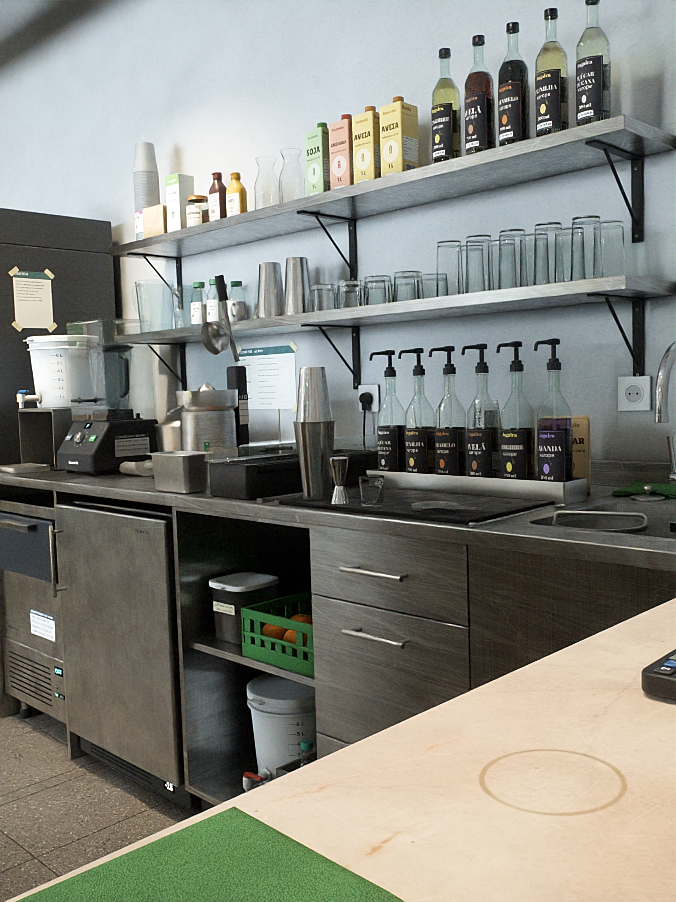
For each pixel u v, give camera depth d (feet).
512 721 2.006
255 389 9.884
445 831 1.524
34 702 9.771
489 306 6.886
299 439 6.264
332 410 9.040
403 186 7.234
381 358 8.505
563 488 5.841
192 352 10.690
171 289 10.658
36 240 10.724
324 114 8.803
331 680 6.072
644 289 6.039
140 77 11.034
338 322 8.090
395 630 5.609
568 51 6.870
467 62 7.545
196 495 7.080
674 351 5.248
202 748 7.640
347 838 1.511
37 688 9.683
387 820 1.569
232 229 8.928
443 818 1.570
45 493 10.499
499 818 1.563
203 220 9.401
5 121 13.732
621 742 1.872
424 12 7.829
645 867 1.392
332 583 5.992
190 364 10.737
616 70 6.604
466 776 1.734
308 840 1.508
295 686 7.564
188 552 7.474
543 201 7.125
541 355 7.245
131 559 7.838
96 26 11.668
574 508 5.678
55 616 9.254
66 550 8.694
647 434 6.646
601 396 6.891
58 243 10.930
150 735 7.834
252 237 9.437
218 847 1.465
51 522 9.071
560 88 6.282
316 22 8.786
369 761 1.817
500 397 7.563
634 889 1.333
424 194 7.566
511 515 5.358
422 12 7.845
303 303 8.416
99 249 11.336
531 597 4.861
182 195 9.671
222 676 7.775
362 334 8.660
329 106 8.746
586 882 1.356
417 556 5.430
